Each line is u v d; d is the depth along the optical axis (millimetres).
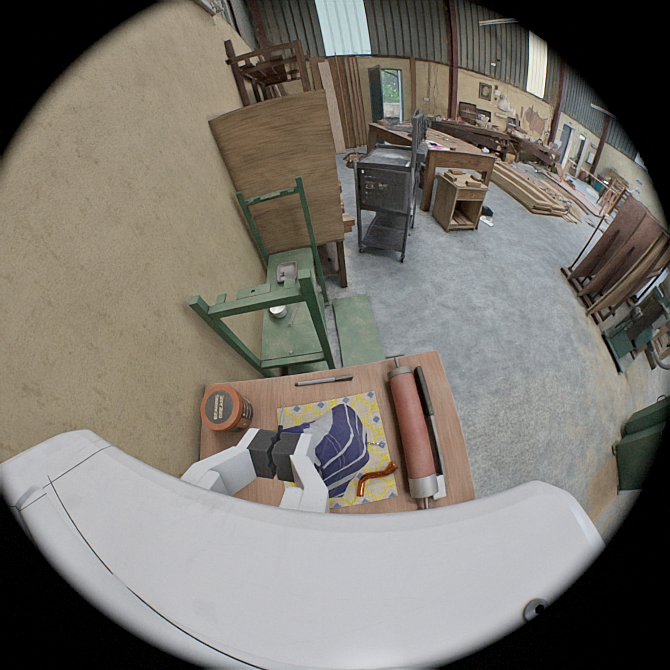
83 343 218
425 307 1542
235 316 854
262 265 1331
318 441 119
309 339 918
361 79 2956
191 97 474
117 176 269
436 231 2026
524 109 2531
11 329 87
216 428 397
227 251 846
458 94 2897
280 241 1314
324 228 1267
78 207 192
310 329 944
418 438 356
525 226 1950
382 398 465
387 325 1514
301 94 610
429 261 1795
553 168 3312
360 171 1268
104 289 272
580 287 1316
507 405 1032
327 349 799
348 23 1681
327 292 1768
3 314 74
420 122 1035
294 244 1347
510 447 888
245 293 567
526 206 2180
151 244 407
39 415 111
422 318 1496
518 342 1232
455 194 1619
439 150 1590
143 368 352
